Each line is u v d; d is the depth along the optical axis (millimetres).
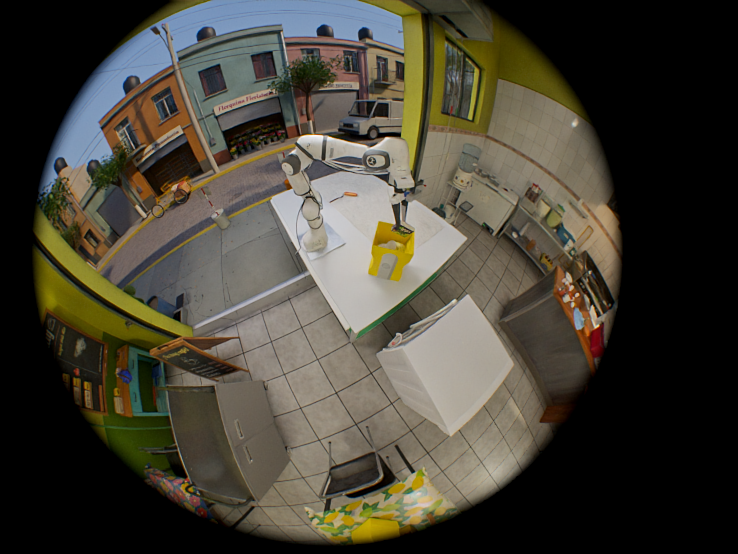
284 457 591
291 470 573
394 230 688
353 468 428
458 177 1627
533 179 1095
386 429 834
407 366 680
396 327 1495
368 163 511
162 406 695
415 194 504
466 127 1241
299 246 1242
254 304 1853
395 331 1470
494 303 1352
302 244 1220
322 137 546
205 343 1142
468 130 1292
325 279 1028
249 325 1676
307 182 786
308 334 1571
